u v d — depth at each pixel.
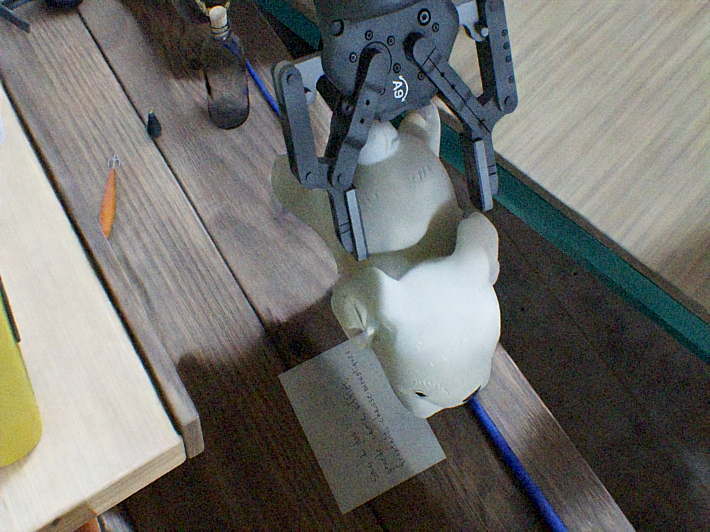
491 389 0.970
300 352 0.997
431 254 0.727
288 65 0.675
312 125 1.143
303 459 0.940
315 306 1.023
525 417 0.954
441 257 0.717
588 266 2.067
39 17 1.244
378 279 0.701
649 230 1.309
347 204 0.704
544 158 1.374
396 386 0.722
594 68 1.453
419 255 0.726
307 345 1.001
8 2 1.206
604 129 1.396
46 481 0.593
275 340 1.005
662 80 1.438
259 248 1.061
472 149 0.720
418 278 0.702
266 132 1.140
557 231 1.372
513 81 0.714
